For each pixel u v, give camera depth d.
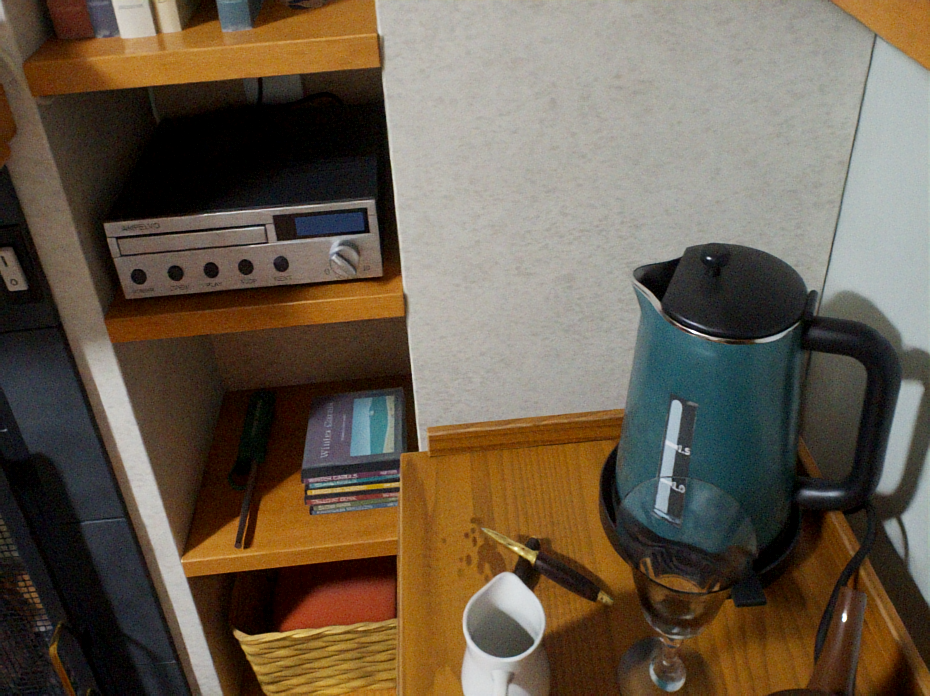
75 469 0.882
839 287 0.812
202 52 0.677
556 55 0.701
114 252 0.782
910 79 0.669
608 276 0.817
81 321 0.803
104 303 0.807
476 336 0.843
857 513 0.809
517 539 0.751
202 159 0.862
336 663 1.129
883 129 0.714
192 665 1.076
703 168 0.764
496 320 0.834
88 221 0.783
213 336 1.162
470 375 0.868
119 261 0.788
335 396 1.088
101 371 0.834
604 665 0.651
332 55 0.685
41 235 0.755
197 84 0.981
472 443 0.832
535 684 0.578
